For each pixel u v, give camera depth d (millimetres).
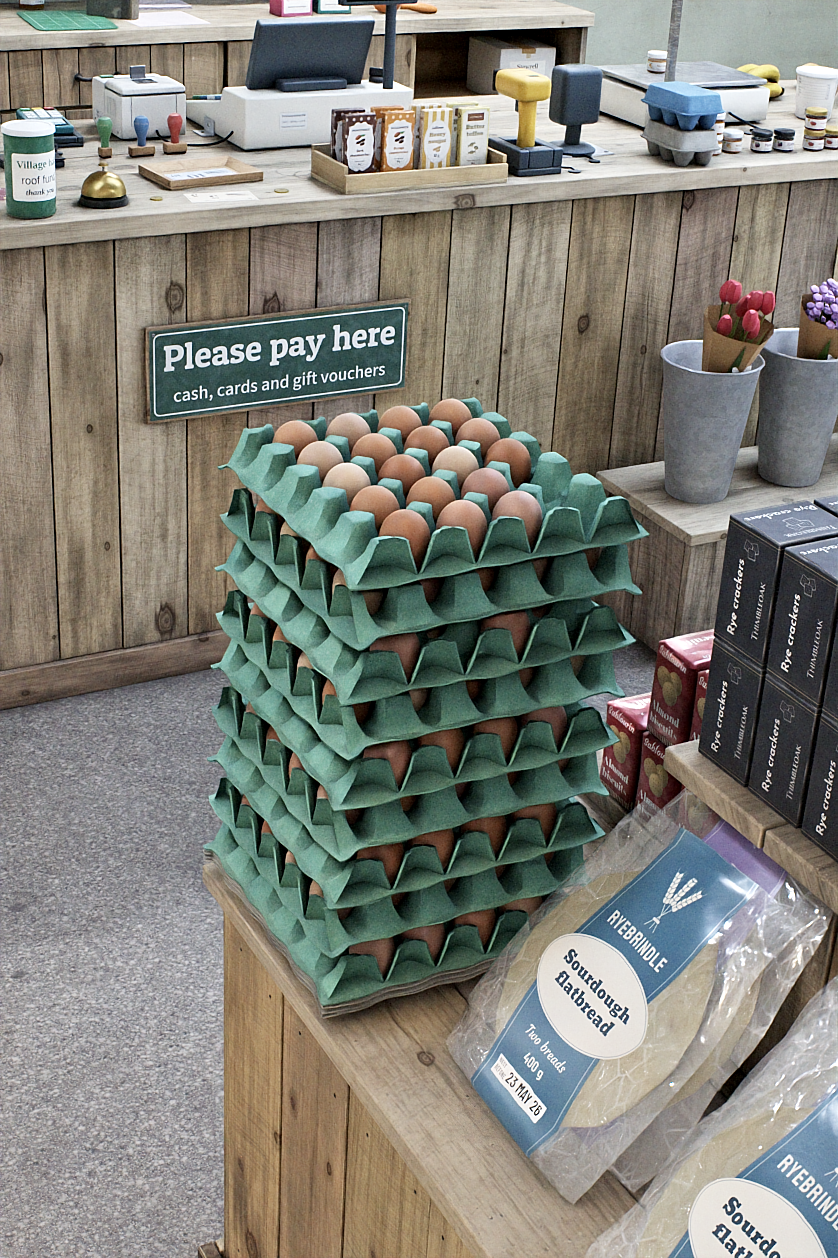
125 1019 2705
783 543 1507
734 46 6442
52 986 2764
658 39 6283
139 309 3275
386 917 1738
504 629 1649
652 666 3767
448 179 3447
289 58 3631
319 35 3620
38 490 3334
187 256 3277
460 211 3501
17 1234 2321
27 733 3409
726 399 3632
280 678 1731
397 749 1660
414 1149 1608
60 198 3247
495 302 3626
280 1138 1966
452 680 1636
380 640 1617
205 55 5044
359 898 1699
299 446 1741
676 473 3748
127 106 3621
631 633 3893
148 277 3257
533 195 3533
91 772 3301
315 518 1626
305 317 3427
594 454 3906
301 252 3380
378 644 1618
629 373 3859
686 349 3766
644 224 3715
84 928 2895
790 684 1526
